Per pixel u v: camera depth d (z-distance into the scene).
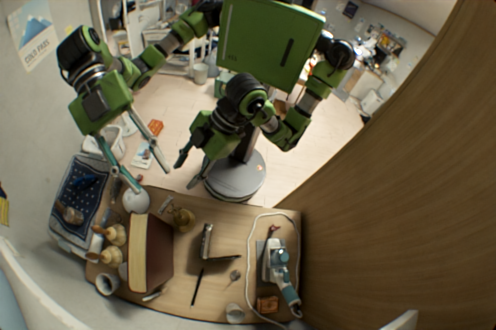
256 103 0.280
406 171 0.232
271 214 0.600
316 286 0.416
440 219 0.134
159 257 0.329
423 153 0.193
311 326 0.358
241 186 1.244
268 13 0.323
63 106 0.772
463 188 0.100
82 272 0.361
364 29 2.840
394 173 0.264
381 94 2.604
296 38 0.356
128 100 0.192
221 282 0.453
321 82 0.423
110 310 0.236
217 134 0.315
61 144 0.839
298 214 0.625
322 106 2.477
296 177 1.690
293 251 0.548
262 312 0.389
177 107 1.853
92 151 1.083
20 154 0.392
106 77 0.161
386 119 0.298
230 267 0.485
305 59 0.396
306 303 0.425
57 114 0.725
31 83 0.362
